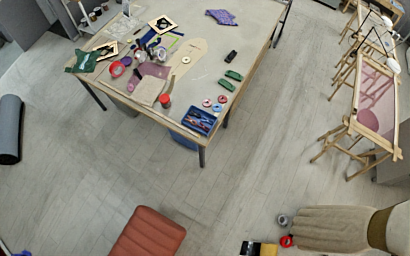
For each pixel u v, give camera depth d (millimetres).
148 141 2368
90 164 2249
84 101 2621
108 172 2212
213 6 2047
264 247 1741
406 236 628
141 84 1601
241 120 2466
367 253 1717
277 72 2775
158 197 2100
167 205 2065
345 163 2202
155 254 1468
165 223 1582
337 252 1165
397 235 685
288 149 2302
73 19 2852
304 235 1557
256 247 1837
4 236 1792
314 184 2117
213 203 2071
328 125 2422
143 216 1598
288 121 2453
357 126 1562
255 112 2509
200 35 1841
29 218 1935
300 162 2232
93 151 2318
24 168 2207
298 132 2389
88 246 1853
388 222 785
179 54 1737
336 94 2624
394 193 1988
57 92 2706
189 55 1730
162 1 2113
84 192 2108
